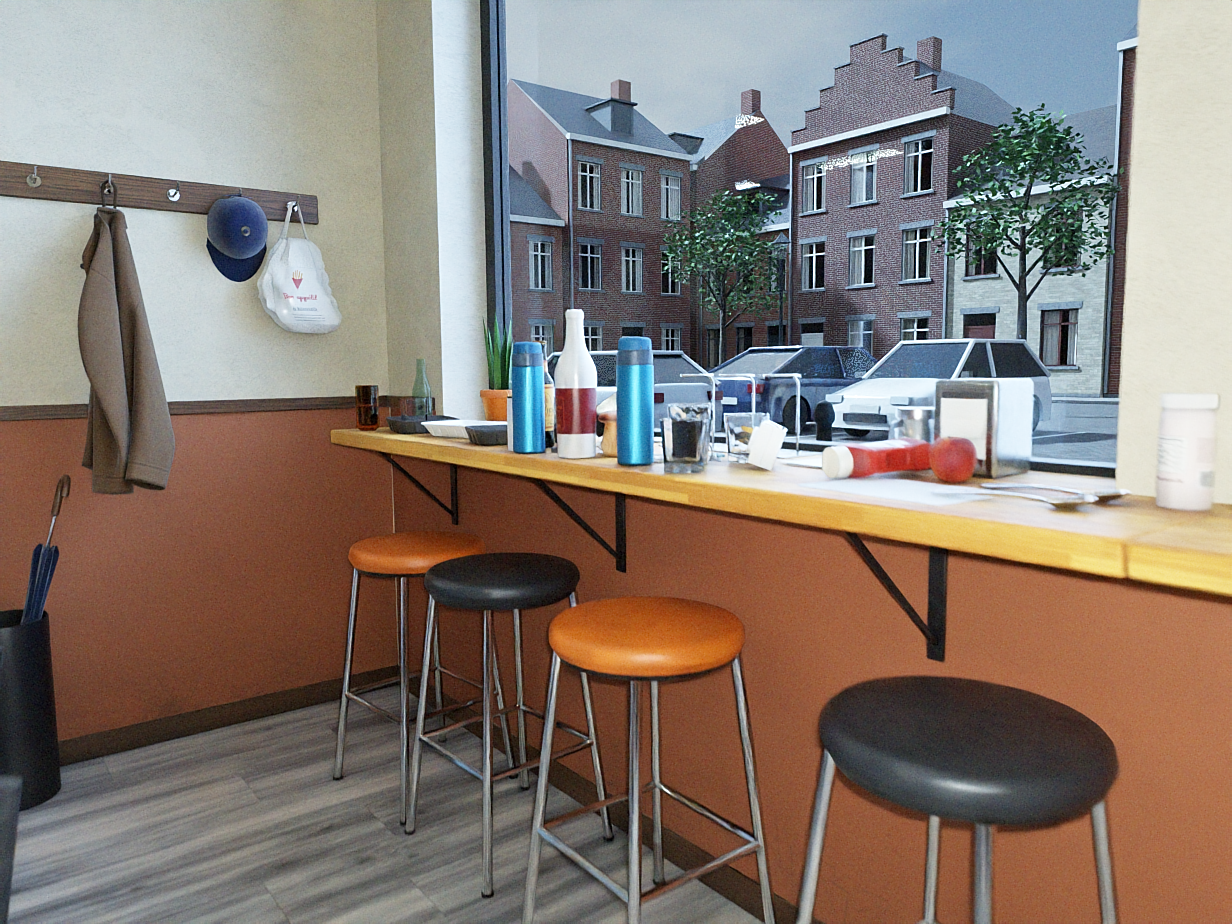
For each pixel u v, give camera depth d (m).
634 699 1.453
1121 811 1.222
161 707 2.667
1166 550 0.846
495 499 2.513
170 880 1.948
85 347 2.290
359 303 2.951
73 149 2.425
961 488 1.238
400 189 2.857
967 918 1.421
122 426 2.312
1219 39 1.071
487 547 2.568
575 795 2.286
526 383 1.781
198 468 2.681
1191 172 1.104
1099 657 1.231
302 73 2.783
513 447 1.816
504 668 2.539
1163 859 1.183
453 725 2.166
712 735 1.866
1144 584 1.178
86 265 2.390
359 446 2.397
